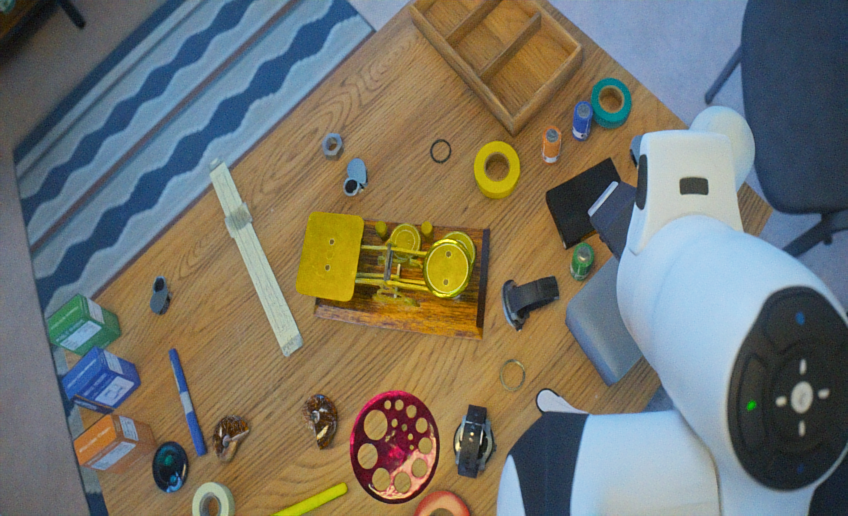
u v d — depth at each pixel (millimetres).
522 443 257
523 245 663
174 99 2035
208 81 2025
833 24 882
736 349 172
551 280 577
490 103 756
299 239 770
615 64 744
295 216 791
